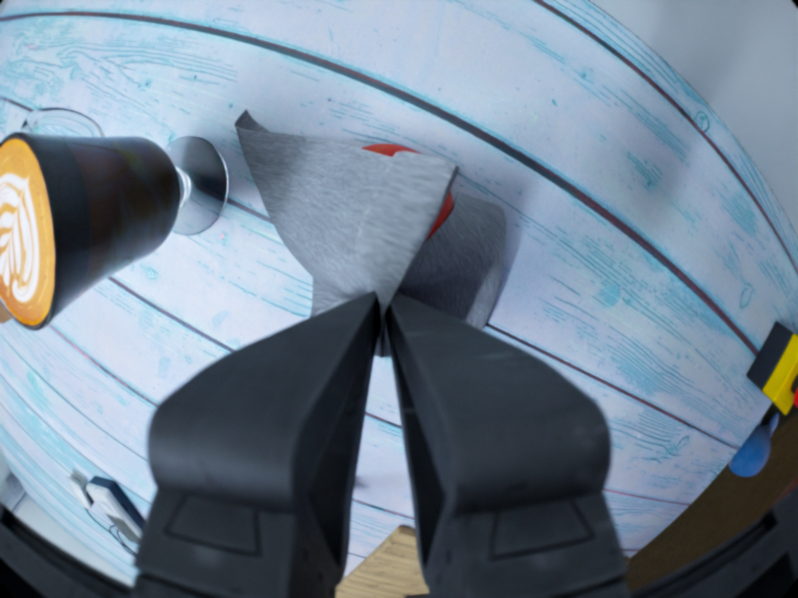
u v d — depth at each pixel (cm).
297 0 17.2
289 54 18.5
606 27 16.7
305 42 18.3
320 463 7.1
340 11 17.5
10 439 36.6
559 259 22.3
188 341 25.4
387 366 25.2
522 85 18.8
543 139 19.8
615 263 22.2
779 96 9.6
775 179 17.1
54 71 17.4
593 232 21.6
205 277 23.5
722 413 26.8
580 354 24.5
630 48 17.0
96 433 30.6
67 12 15.1
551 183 20.7
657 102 18.2
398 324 7.9
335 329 7.2
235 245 22.7
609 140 19.5
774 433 127.1
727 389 25.7
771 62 8.1
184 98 19.3
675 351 24.3
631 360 24.6
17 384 30.2
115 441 30.6
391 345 10.0
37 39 15.5
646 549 157.9
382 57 18.6
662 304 23.0
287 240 19.8
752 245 20.8
